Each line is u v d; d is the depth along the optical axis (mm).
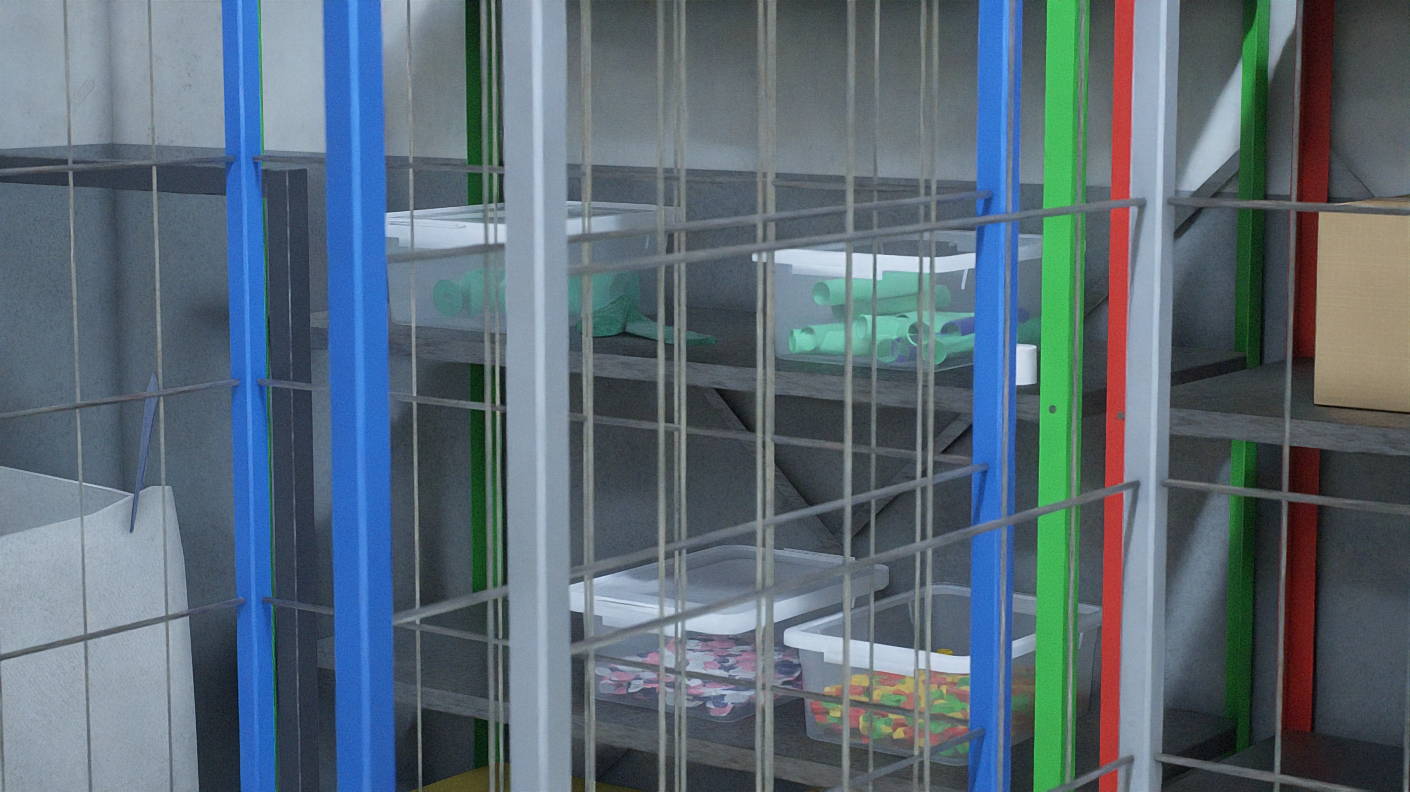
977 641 2080
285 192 3742
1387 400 3040
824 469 4003
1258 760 3439
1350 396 3065
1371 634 3534
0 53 4600
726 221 1767
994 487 2056
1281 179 3536
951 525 3886
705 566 3887
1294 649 3575
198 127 4681
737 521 4106
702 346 3625
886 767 1979
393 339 3771
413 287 2392
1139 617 1997
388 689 1533
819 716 3524
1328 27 3452
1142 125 1951
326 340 3845
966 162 3806
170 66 4704
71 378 4778
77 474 4806
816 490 4015
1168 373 1982
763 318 3944
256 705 2551
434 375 4429
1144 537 1987
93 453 4831
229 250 2502
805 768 3444
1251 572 3594
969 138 3799
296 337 3776
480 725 4402
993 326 2041
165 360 4793
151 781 3737
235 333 2509
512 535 1442
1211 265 3606
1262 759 3444
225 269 4680
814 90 3940
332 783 4670
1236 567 3611
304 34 4512
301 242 3769
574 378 4259
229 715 4800
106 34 4778
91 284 4796
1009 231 1809
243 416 2515
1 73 4605
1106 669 3171
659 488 1530
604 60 4156
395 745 4573
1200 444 3644
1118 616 3154
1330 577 3558
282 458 3803
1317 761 3435
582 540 4286
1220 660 3663
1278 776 1959
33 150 4670
